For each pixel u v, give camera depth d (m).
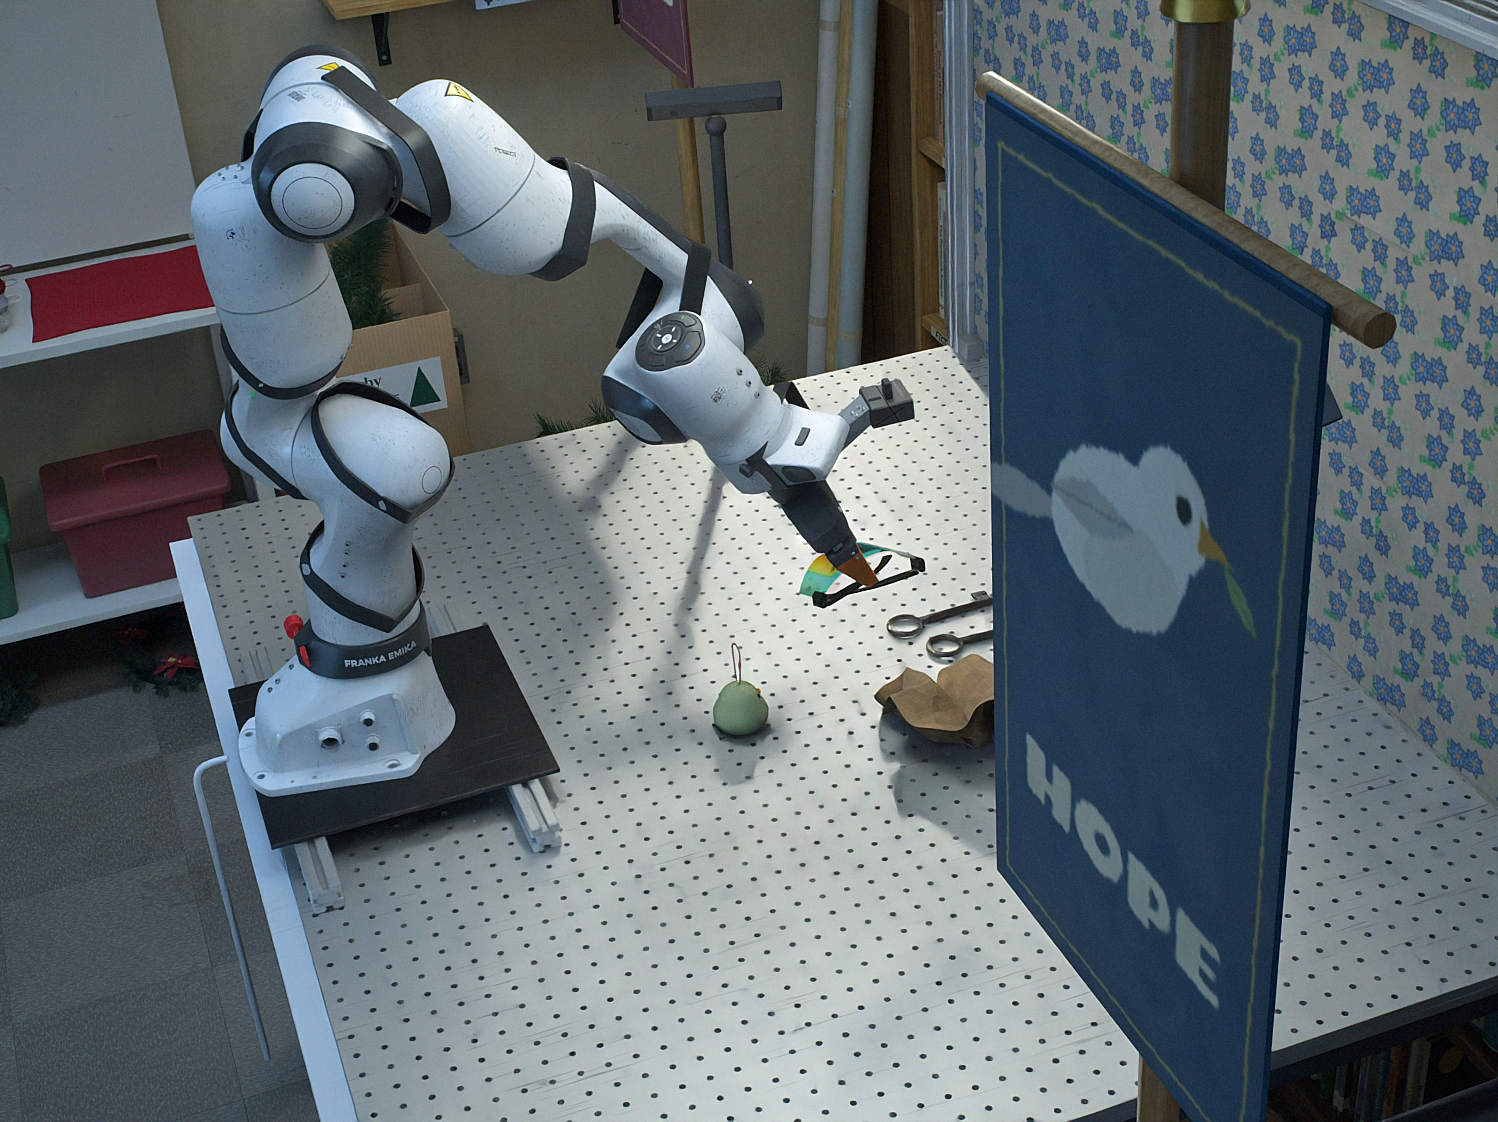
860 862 1.982
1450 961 1.815
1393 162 1.897
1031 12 2.507
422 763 2.104
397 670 2.069
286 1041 3.079
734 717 2.151
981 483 2.589
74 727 3.816
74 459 3.858
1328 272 2.039
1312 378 0.844
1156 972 1.144
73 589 3.814
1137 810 1.113
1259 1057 1.050
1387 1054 2.556
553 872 2.000
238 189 1.778
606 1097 1.744
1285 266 0.855
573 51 3.947
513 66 3.919
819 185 4.191
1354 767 2.056
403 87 3.863
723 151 2.612
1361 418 2.045
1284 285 0.846
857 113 3.948
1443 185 1.836
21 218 3.650
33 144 3.597
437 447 1.927
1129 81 2.321
